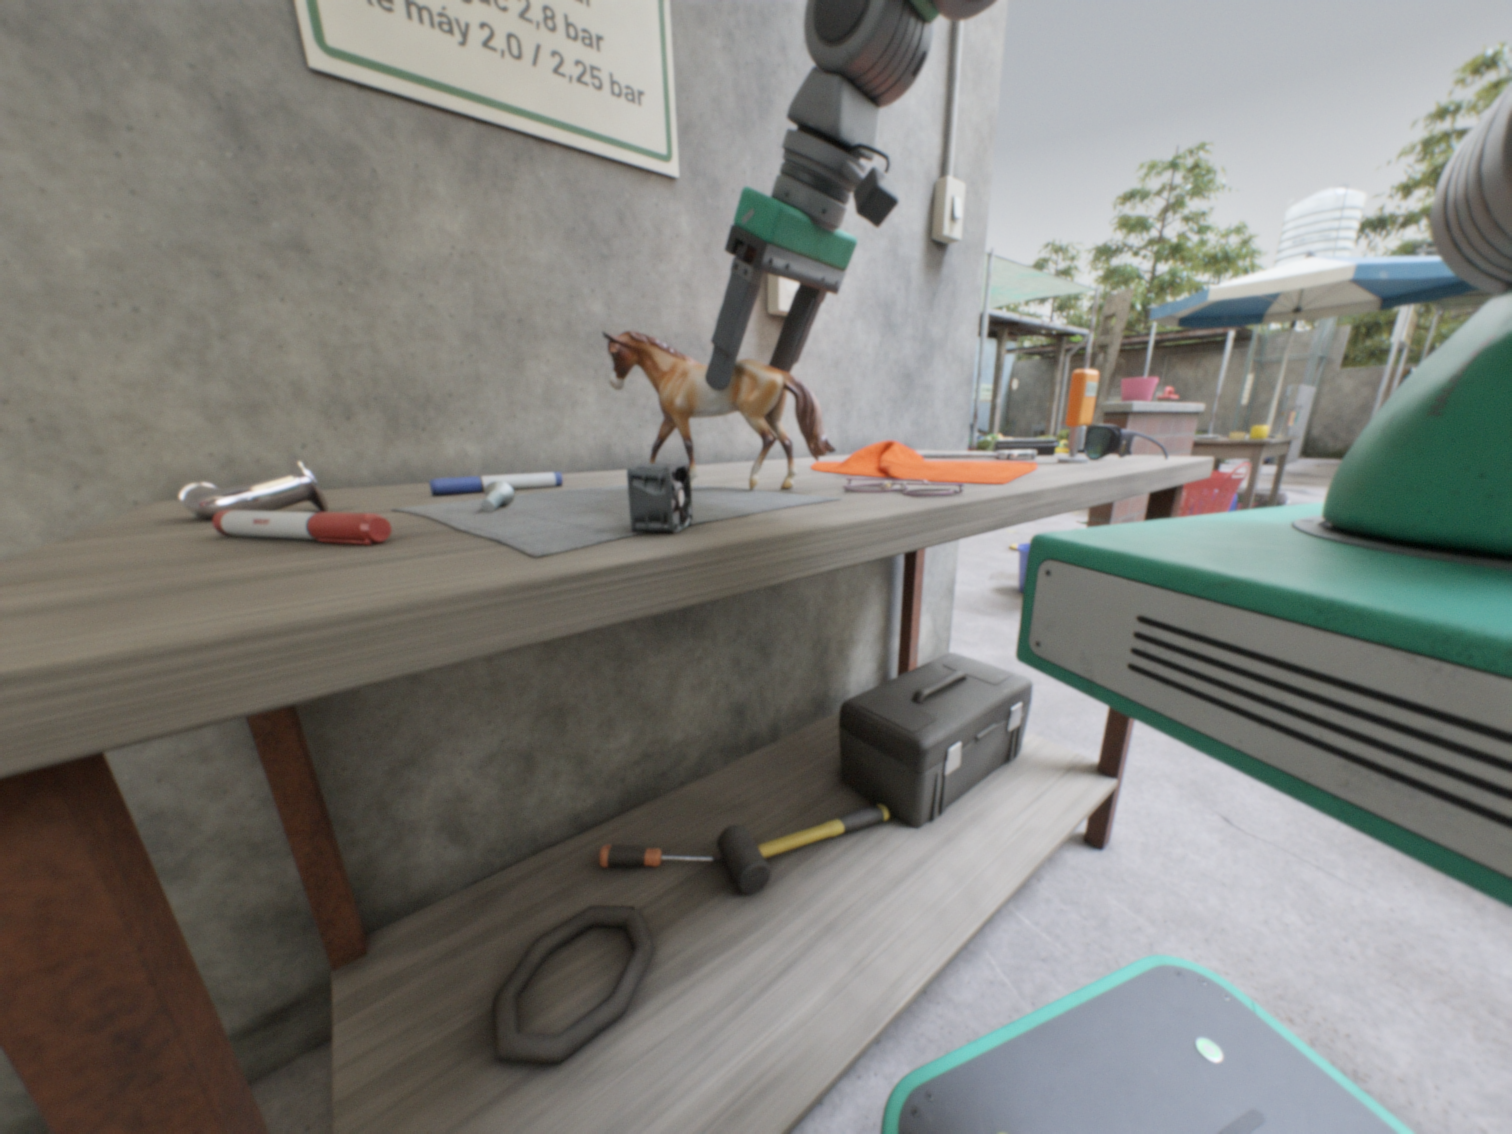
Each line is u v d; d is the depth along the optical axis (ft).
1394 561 0.742
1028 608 1.006
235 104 1.824
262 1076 2.503
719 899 2.713
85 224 1.687
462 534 1.140
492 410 2.503
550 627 0.839
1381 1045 2.548
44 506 1.756
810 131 1.314
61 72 1.602
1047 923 3.201
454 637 0.756
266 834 2.314
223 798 2.199
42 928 0.634
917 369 4.327
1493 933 3.086
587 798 3.272
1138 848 3.748
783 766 3.767
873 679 4.873
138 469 1.865
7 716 0.522
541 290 2.522
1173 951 3.018
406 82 2.062
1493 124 0.711
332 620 0.665
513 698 2.856
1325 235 33.713
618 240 2.689
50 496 1.759
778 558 1.108
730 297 1.499
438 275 2.269
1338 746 0.604
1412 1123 2.265
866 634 4.663
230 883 2.273
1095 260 60.743
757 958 2.408
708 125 2.846
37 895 0.626
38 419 1.711
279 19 1.844
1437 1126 2.254
